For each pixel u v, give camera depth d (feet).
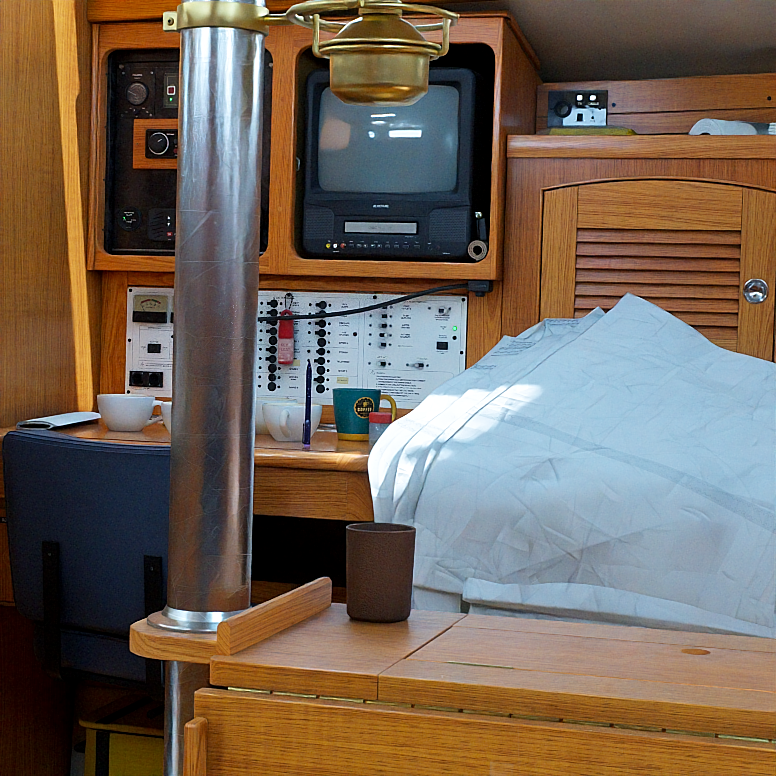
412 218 10.853
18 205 10.480
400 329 11.007
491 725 4.405
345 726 4.518
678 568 8.195
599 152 10.581
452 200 10.773
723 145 10.367
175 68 11.383
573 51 11.410
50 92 10.806
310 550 12.280
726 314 10.449
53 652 9.405
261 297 11.268
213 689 4.675
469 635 5.145
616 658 4.869
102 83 11.377
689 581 8.186
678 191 10.477
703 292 10.470
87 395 11.463
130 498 9.010
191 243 5.076
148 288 11.494
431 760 4.454
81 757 11.408
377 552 5.273
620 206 10.580
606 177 10.597
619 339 9.549
